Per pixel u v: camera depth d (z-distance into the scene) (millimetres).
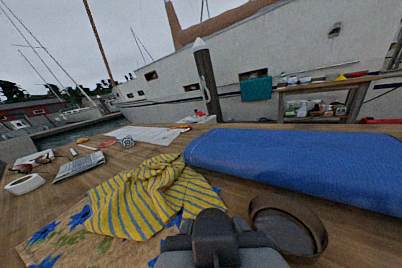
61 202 354
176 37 4636
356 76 1245
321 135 311
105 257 203
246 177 276
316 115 1508
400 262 146
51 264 208
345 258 157
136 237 214
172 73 2952
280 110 1665
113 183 386
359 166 192
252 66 2062
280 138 332
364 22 1329
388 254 153
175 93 3255
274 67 1923
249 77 2283
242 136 385
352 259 155
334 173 195
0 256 239
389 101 1537
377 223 183
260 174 249
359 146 244
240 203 252
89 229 246
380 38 1334
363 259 153
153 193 278
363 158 204
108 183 391
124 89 5617
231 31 1945
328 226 190
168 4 4214
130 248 209
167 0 4188
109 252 209
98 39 7063
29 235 271
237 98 2487
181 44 4720
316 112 1491
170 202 275
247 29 1837
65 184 440
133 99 5699
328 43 1529
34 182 449
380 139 256
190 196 281
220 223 106
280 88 1509
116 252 207
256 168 254
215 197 271
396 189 160
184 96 3153
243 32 1879
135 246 210
